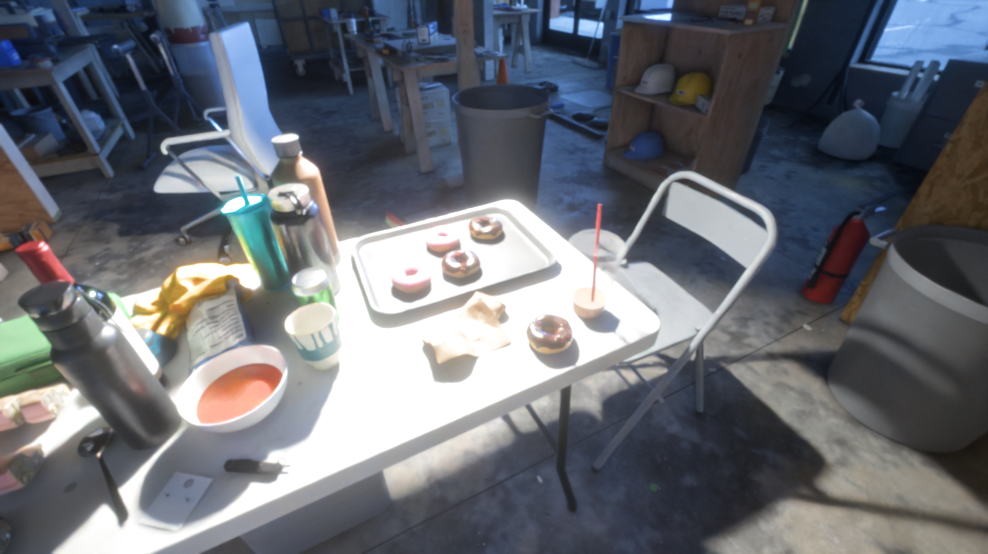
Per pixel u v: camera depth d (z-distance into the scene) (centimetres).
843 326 181.6
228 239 226.7
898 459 133.9
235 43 196.7
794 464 133.5
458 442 142.5
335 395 69.7
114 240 255.2
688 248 232.6
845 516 120.9
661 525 120.2
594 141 370.3
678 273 214.6
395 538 119.3
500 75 479.8
